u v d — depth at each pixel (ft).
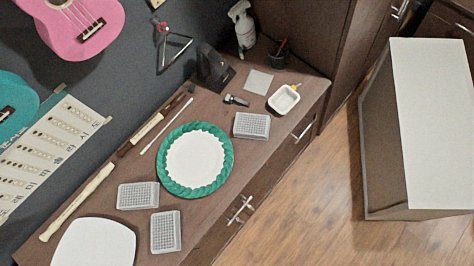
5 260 3.486
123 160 3.859
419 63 4.734
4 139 2.268
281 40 4.133
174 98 4.072
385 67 5.292
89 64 2.886
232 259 5.980
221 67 3.951
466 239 6.094
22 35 2.245
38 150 2.970
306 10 3.480
